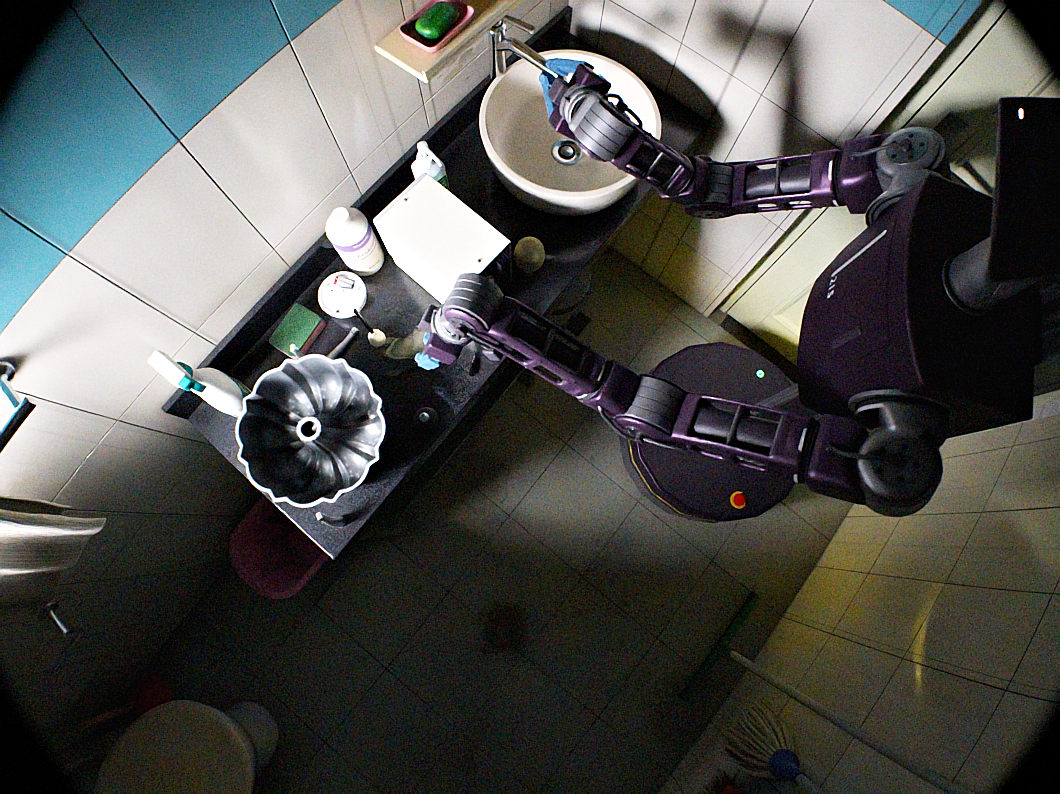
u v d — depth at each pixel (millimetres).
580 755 1543
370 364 1021
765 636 1634
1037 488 1019
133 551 1121
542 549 1679
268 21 616
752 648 1625
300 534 1665
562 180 1096
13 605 726
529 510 1705
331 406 990
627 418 762
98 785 1118
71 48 436
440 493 1710
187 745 1121
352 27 732
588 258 1083
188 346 888
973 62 737
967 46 724
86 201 569
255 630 1597
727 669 1609
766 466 690
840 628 1342
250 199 797
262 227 860
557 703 1577
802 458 651
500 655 1605
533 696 1580
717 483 1481
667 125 1162
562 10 1147
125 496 983
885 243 642
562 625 1629
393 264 1069
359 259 991
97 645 1213
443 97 1029
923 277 579
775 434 683
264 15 605
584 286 1603
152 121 578
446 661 1596
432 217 908
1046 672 716
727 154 1215
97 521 810
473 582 1651
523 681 1589
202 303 853
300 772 1506
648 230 1681
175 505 1163
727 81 1051
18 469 706
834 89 906
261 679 1565
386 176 1036
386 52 787
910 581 1219
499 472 1729
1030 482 1051
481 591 1646
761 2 862
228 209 773
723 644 1571
